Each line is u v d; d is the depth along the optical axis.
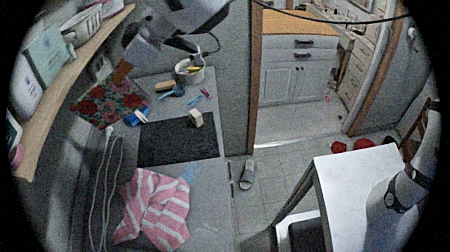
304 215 1.123
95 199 0.545
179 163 0.631
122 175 0.607
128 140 0.703
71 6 0.466
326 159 0.565
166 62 0.925
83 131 0.616
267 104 1.942
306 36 1.401
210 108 0.779
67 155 0.499
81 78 0.610
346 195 0.479
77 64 0.338
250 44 0.897
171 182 0.574
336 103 1.941
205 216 0.516
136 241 0.463
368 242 0.367
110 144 0.695
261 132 1.764
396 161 0.513
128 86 0.456
